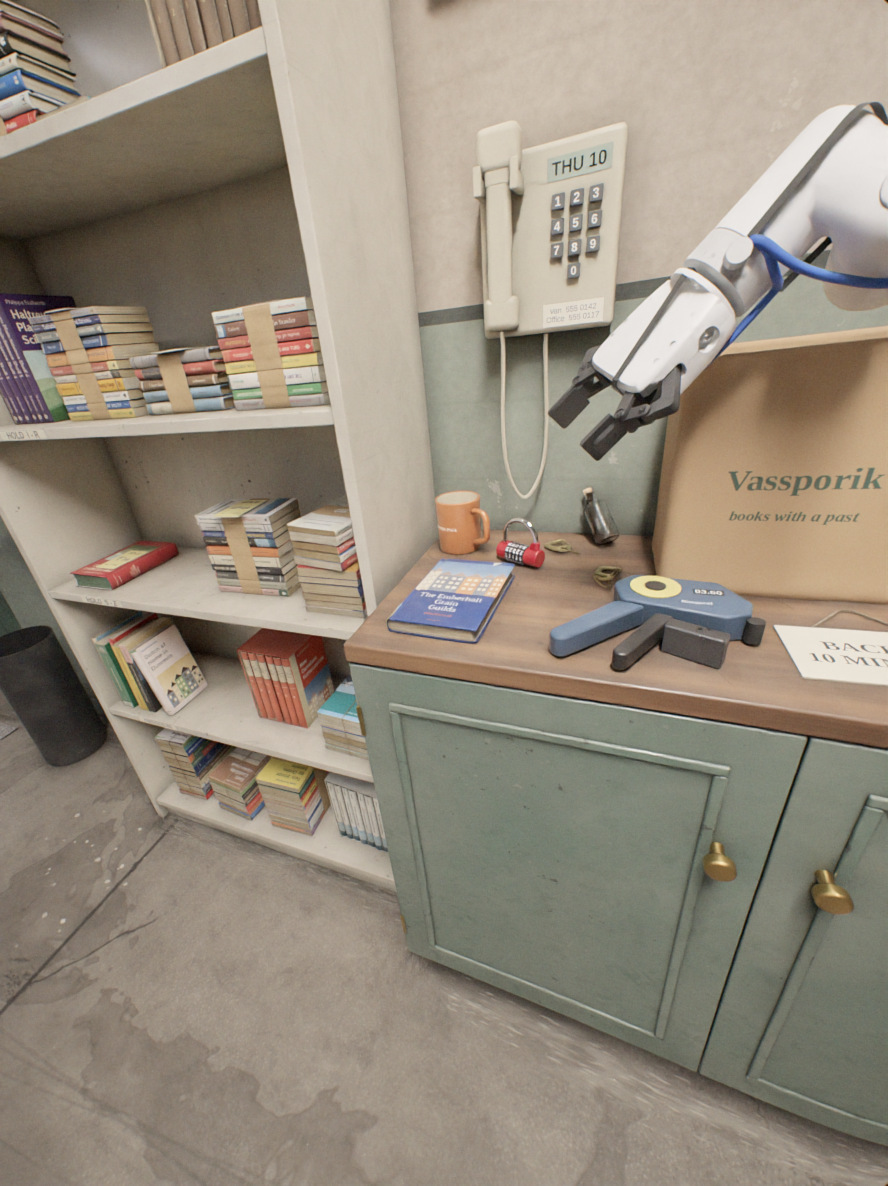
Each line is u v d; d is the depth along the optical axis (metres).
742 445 0.577
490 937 0.868
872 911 0.543
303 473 1.067
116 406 0.898
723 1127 0.839
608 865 0.668
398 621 0.662
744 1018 0.707
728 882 0.601
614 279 0.686
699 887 0.617
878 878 0.521
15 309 0.915
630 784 0.588
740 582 0.649
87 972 1.158
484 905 0.828
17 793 1.682
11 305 0.909
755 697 0.489
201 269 0.936
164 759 1.504
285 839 1.314
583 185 0.649
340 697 1.085
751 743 0.503
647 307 0.488
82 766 1.761
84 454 1.205
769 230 0.413
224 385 0.822
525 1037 0.962
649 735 0.545
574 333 0.768
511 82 0.664
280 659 1.087
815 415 0.542
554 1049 0.943
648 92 0.622
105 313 0.831
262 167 0.791
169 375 0.831
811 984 0.628
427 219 0.771
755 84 0.587
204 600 1.014
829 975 0.609
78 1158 0.892
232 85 0.553
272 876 1.310
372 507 0.748
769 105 0.591
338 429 0.668
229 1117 0.914
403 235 0.764
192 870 1.352
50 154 0.674
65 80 0.760
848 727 0.458
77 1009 1.095
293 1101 0.922
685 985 0.724
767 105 0.591
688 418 0.582
